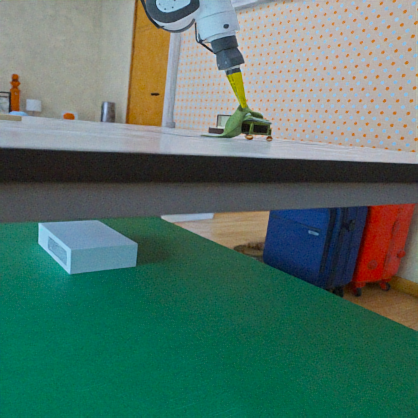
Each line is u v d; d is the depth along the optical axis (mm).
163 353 1030
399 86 1331
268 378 963
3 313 1163
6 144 302
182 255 1812
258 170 415
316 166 457
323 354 1090
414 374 1032
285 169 434
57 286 1376
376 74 1392
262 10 1800
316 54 1584
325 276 1901
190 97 2268
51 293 1319
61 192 328
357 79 1450
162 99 4160
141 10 4454
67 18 5226
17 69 5109
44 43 5176
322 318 1304
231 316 1264
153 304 1302
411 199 593
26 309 1198
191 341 1099
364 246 1965
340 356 1087
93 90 5629
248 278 1600
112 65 5167
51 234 1645
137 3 4527
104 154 327
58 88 5403
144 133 852
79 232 1689
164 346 1063
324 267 1891
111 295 1342
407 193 583
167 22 944
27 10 4987
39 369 924
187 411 829
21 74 5146
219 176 392
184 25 1014
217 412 834
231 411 840
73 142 386
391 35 1344
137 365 970
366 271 1991
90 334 1091
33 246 1763
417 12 1275
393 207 1942
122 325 1153
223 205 417
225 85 2025
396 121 1345
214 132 1589
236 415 830
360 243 1978
